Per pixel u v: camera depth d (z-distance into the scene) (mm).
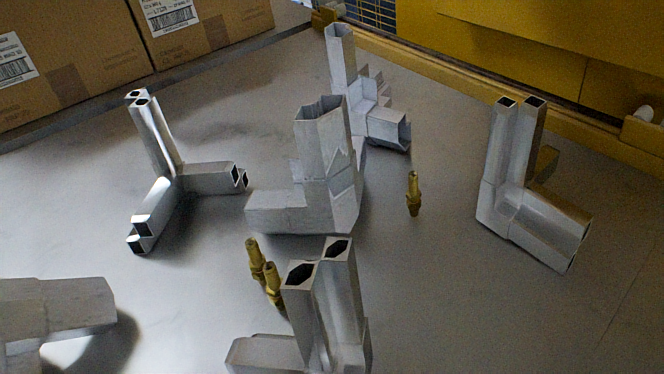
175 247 434
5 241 462
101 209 492
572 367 306
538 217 384
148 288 395
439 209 444
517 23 580
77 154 590
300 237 430
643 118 451
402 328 341
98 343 354
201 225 456
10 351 301
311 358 259
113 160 571
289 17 970
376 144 544
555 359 311
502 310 346
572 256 357
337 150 357
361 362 290
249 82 726
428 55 690
